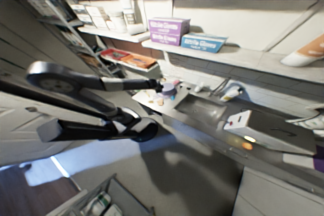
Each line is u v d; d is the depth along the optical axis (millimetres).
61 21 806
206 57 443
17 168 1253
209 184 1090
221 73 661
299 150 423
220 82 736
